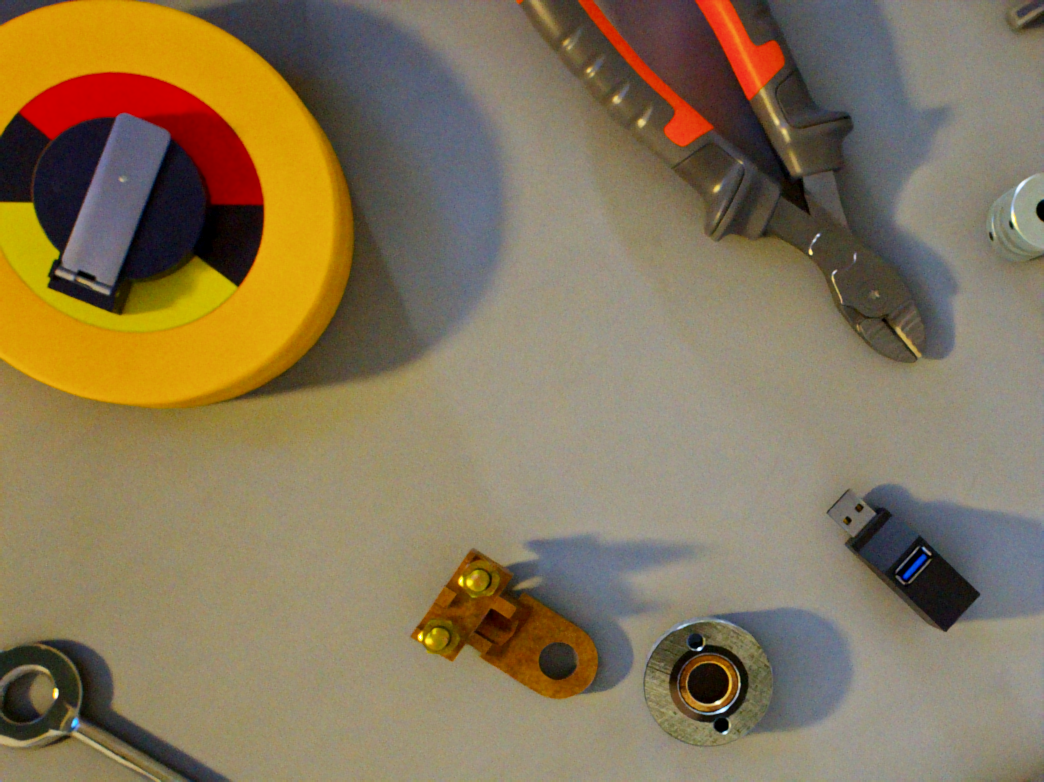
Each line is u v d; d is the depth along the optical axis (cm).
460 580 43.8
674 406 47.2
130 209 39.7
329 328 44.7
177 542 44.5
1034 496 50.2
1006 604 50.5
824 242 46.3
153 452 44.1
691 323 47.0
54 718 43.9
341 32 43.7
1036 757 51.4
